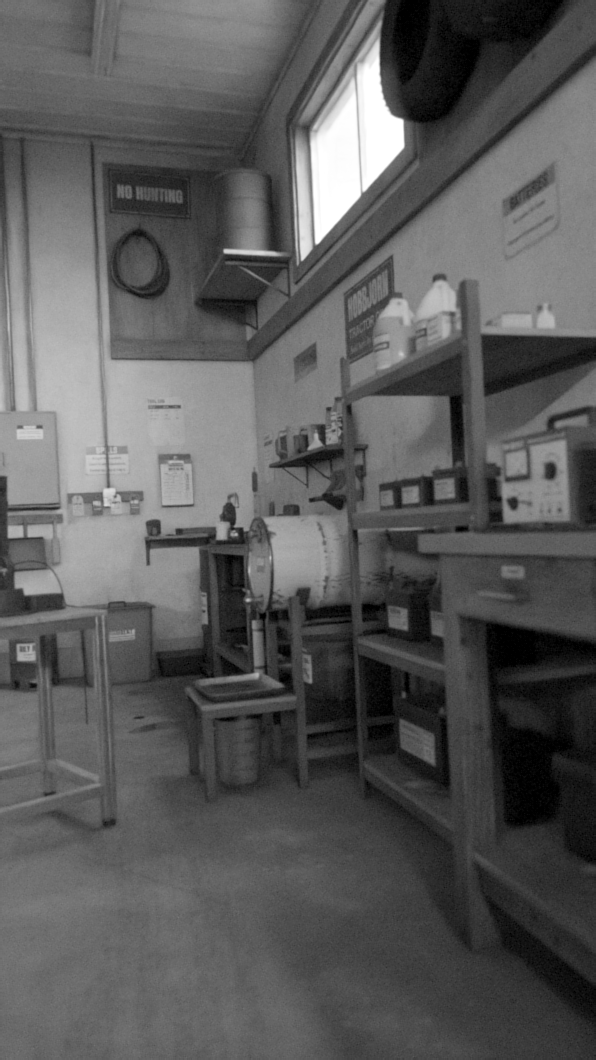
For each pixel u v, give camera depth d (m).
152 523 5.671
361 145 4.062
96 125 5.471
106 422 5.630
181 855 2.386
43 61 4.711
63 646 5.556
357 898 2.056
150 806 2.830
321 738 3.499
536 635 2.585
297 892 2.106
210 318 5.866
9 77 4.857
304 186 4.768
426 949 1.794
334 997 1.628
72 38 4.508
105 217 5.657
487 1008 1.567
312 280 4.455
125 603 5.209
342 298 4.134
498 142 2.679
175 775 3.180
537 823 2.150
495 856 1.732
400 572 3.088
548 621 1.411
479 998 1.601
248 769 3.025
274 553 2.941
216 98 5.204
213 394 5.876
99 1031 1.554
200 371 5.850
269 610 3.058
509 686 2.755
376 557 3.051
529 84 2.431
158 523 5.664
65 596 5.563
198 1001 1.637
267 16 4.398
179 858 2.364
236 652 4.285
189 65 4.811
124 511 5.684
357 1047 1.469
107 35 4.381
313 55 4.379
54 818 2.755
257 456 5.967
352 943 1.836
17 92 5.023
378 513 2.559
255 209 4.929
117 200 5.677
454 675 1.787
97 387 5.639
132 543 5.698
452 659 1.793
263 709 2.905
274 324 5.226
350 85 4.273
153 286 5.749
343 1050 1.463
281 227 5.107
